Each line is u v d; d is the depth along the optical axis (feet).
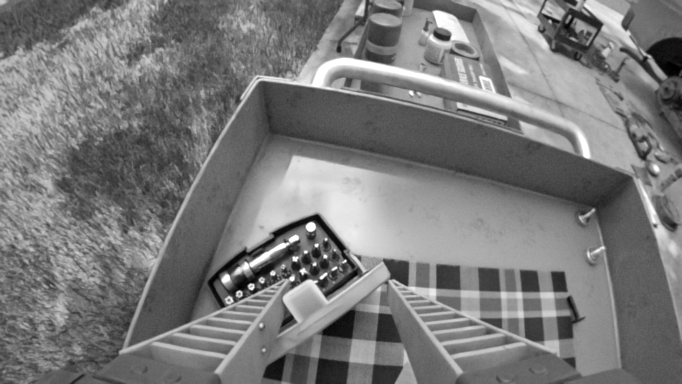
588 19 6.008
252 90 0.773
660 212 4.010
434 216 0.861
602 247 0.747
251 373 0.281
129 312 2.621
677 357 0.417
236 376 0.235
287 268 0.690
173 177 3.739
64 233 2.970
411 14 3.302
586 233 0.861
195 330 0.292
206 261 0.700
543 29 7.982
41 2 9.460
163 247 0.505
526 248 0.817
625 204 0.757
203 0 7.311
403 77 0.923
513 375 0.187
